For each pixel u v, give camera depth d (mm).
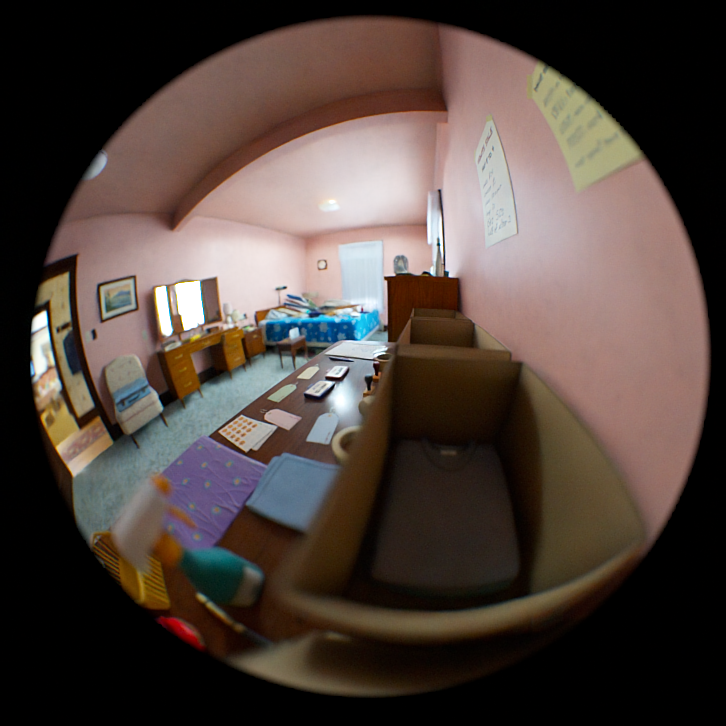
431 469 286
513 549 114
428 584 106
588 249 118
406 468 291
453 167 770
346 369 794
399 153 1223
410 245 3853
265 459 356
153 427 1129
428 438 357
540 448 184
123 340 920
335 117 584
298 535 204
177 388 1450
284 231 3502
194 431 1273
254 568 117
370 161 1386
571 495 92
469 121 294
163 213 989
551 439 165
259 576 111
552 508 112
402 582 113
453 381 326
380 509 258
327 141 986
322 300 4865
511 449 269
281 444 407
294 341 2576
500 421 327
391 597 111
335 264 4442
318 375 779
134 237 735
